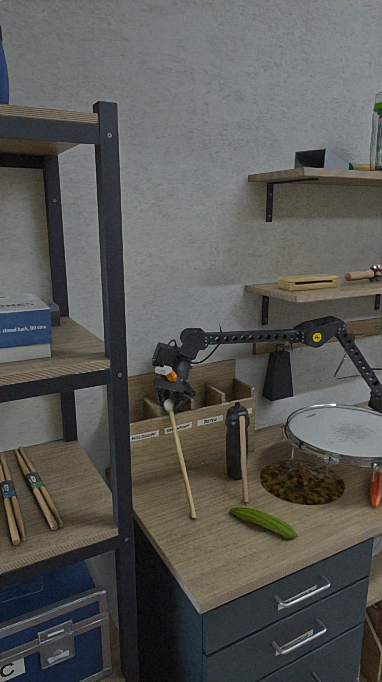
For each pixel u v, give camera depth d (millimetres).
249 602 1065
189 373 1572
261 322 1687
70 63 1203
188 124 1390
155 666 1365
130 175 1342
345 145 1688
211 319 1582
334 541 1171
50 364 880
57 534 987
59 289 1279
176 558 1115
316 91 1577
